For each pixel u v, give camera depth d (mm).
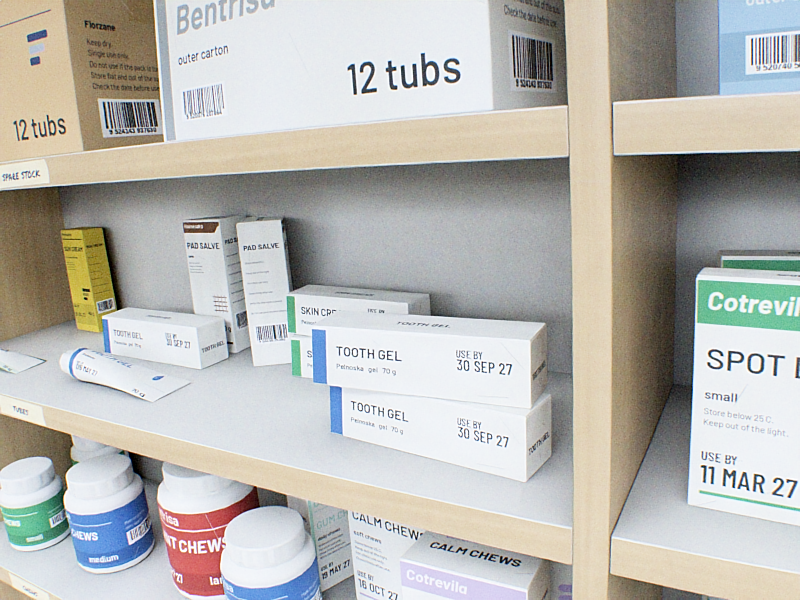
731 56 280
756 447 307
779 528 304
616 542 312
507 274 536
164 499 589
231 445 442
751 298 294
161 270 740
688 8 426
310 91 366
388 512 378
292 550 525
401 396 409
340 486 392
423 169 551
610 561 316
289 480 412
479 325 395
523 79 332
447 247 557
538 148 288
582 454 308
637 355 347
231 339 642
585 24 264
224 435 459
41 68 475
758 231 437
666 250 423
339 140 337
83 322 770
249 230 573
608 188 275
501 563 426
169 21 421
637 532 313
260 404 510
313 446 433
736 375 305
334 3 344
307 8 354
